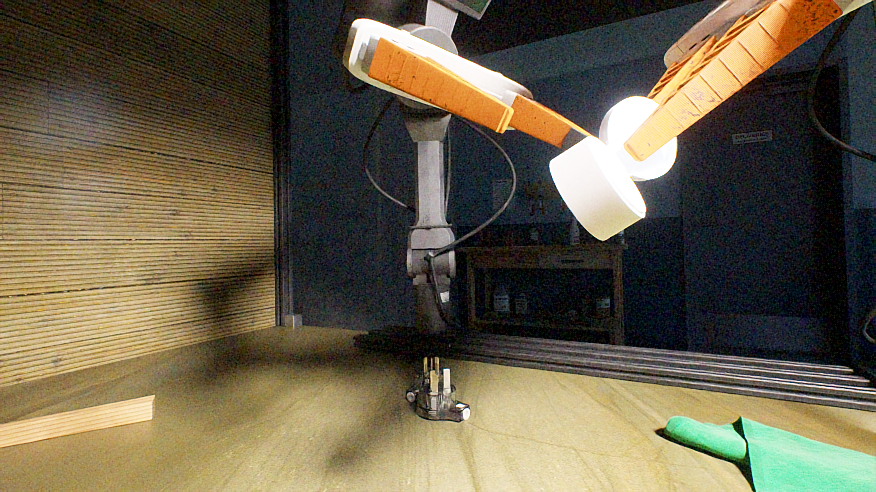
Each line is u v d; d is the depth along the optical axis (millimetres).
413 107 314
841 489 280
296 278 4336
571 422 411
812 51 2948
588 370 552
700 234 3406
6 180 576
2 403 503
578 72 3652
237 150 891
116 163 692
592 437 379
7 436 390
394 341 688
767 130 3216
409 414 439
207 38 839
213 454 364
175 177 775
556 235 3726
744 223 3276
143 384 560
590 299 3593
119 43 701
